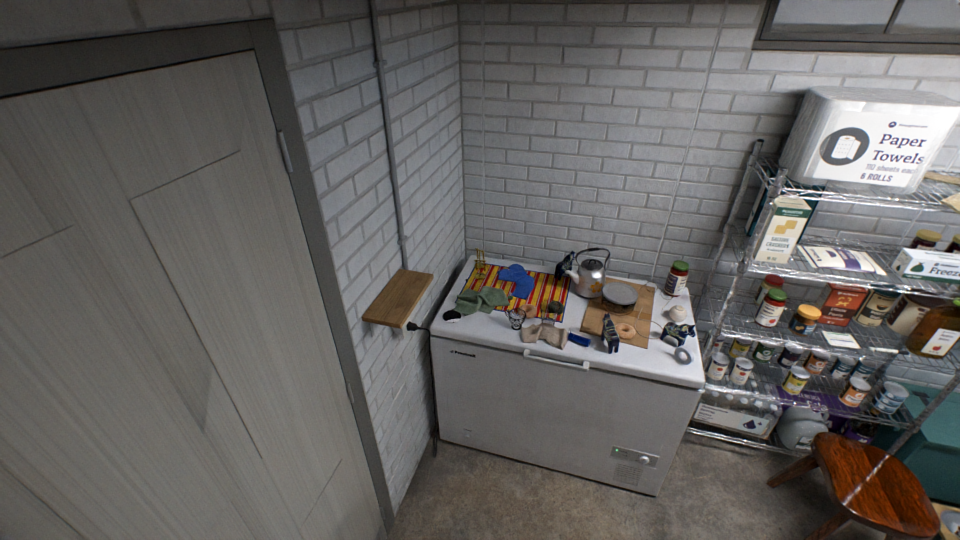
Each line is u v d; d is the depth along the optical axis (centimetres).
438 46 165.7
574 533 194.4
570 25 171.0
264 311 94.8
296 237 101.9
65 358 58.7
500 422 209.0
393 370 171.4
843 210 178.7
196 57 70.8
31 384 55.4
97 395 63.5
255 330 93.0
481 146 209.6
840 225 182.1
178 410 77.3
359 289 135.1
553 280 212.7
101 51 57.6
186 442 80.1
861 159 139.2
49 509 60.0
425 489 211.9
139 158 64.5
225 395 88.0
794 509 202.0
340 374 131.5
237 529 97.6
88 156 58.0
